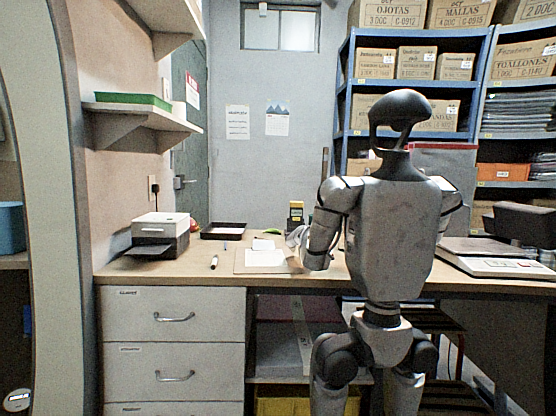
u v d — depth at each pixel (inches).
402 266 28.95
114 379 40.43
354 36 92.58
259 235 60.40
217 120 113.18
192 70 85.88
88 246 36.93
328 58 110.76
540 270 41.66
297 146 115.29
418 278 29.70
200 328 39.63
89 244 37.13
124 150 46.24
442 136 97.84
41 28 31.94
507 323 48.94
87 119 36.87
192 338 39.82
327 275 39.97
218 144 114.52
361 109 97.91
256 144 114.82
